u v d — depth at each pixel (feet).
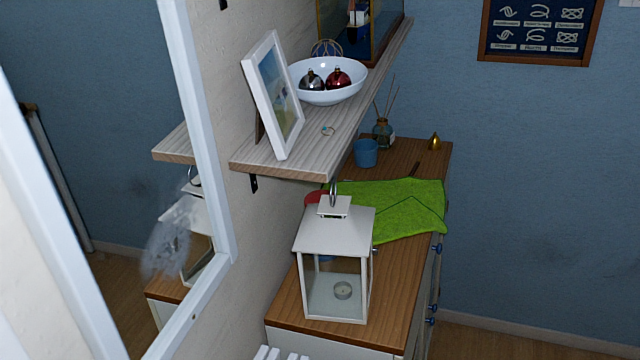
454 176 5.333
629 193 4.834
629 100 4.366
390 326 3.275
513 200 5.272
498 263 5.792
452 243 5.838
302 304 3.474
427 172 4.652
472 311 6.339
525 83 4.562
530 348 6.129
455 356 6.107
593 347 5.996
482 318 6.299
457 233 5.736
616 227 5.075
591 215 5.088
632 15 4.004
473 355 6.102
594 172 4.826
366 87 3.354
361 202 4.320
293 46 3.402
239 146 2.845
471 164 5.191
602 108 4.474
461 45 4.552
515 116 4.762
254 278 3.285
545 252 5.507
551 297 5.826
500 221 5.466
